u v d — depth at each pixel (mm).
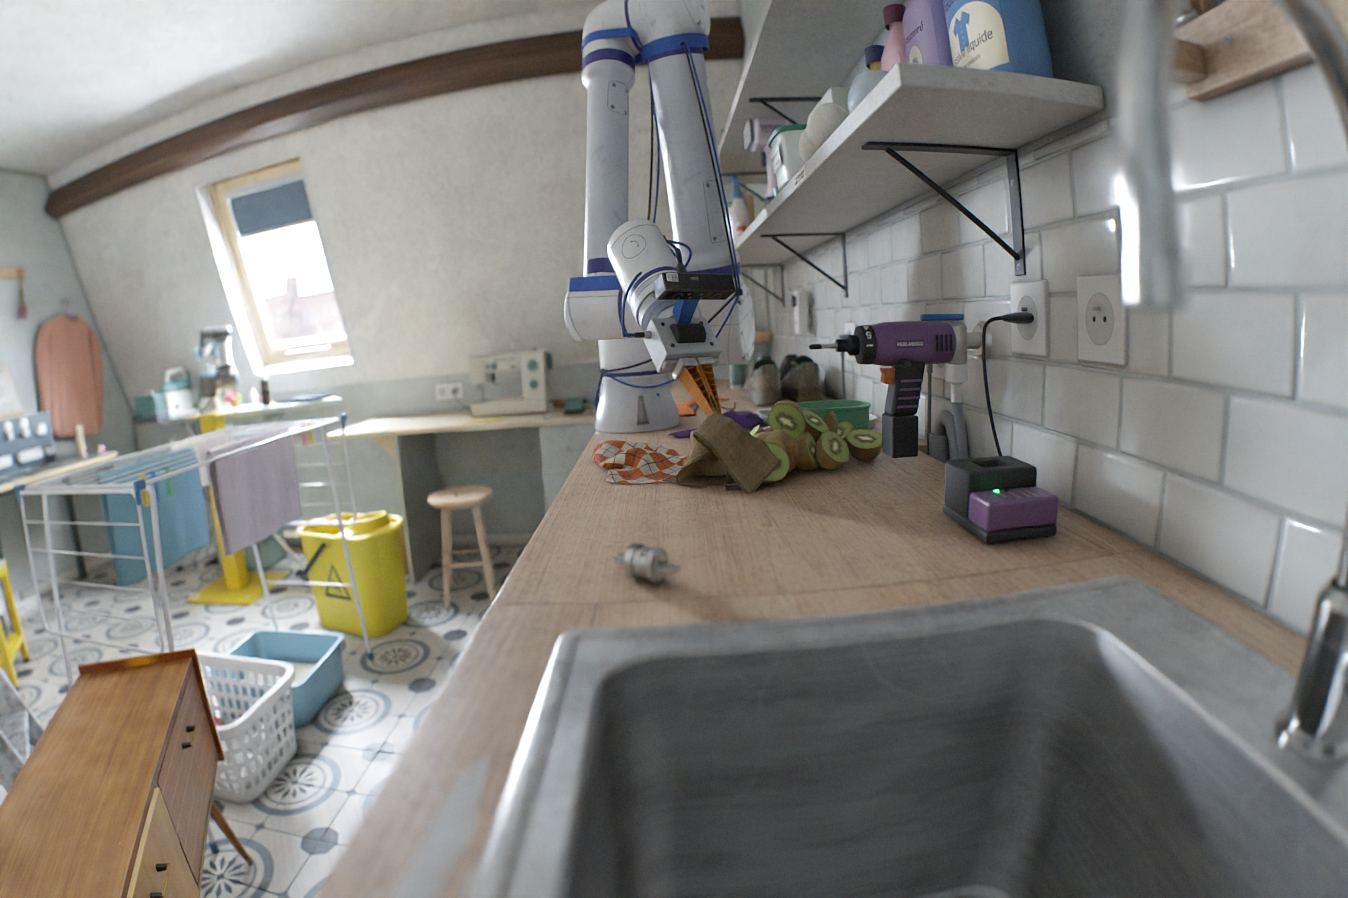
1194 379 368
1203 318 350
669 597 509
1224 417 334
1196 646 277
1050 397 612
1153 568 399
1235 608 301
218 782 1491
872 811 410
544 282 3220
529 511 3620
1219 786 197
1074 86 439
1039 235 603
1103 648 328
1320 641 158
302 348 3709
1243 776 181
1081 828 316
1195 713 228
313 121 2774
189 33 2061
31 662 2131
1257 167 263
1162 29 128
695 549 615
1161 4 127
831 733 408
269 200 3213
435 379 3572
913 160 720
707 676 415
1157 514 423
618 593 527
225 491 1659
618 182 1133
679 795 427
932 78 463
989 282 741
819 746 410
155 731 885
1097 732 321
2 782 984
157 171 2910
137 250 3244
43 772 718
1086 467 543
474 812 275
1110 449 500
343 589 2528
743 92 1347
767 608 469
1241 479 314
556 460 2940
